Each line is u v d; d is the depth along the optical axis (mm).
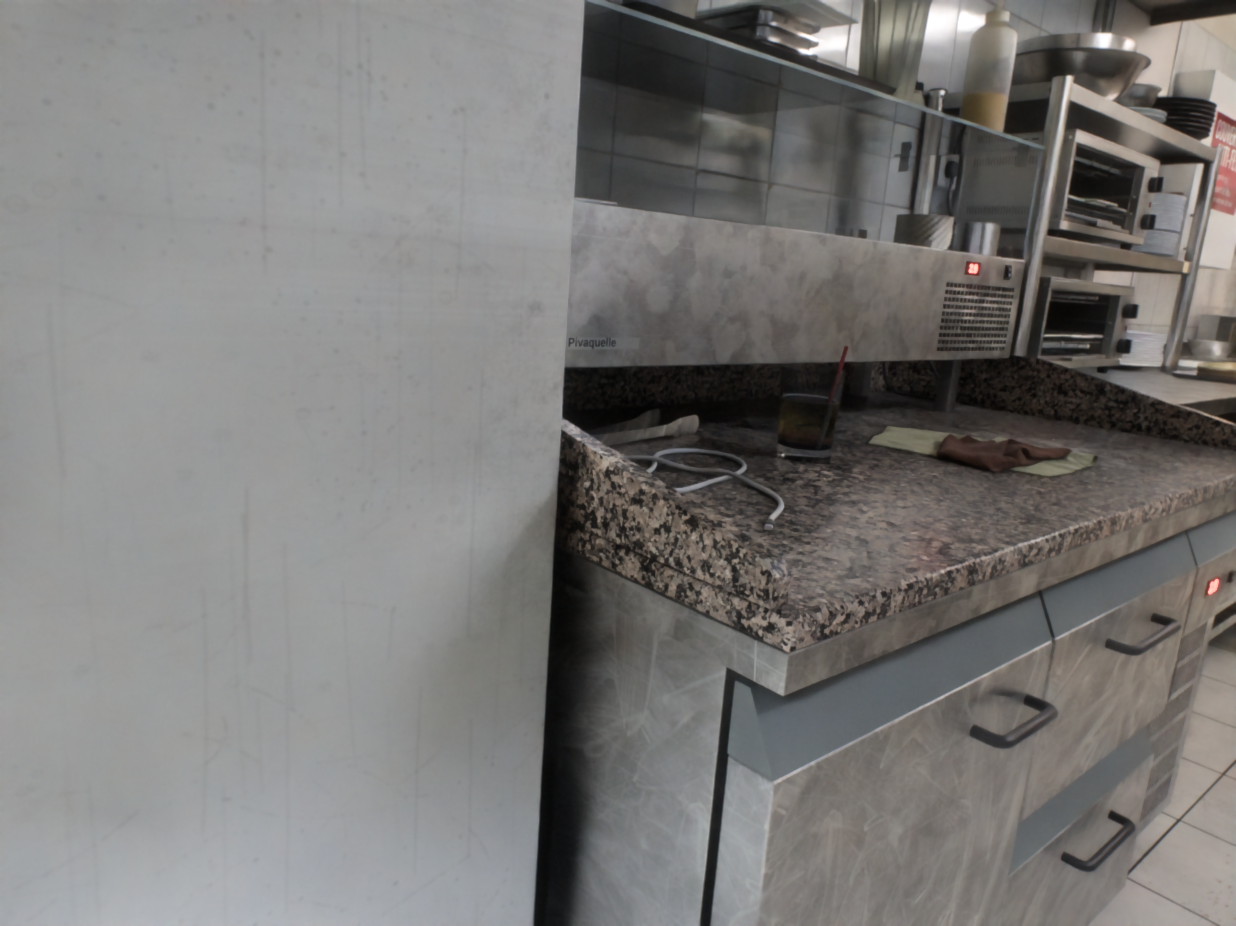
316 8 566
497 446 731
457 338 685
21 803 552
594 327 1020
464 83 643
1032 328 1973
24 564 525
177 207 538
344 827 712
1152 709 1310
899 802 814
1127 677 1194
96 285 519
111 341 530
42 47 478
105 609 560
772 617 638
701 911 744
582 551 806
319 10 567
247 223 566
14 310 495
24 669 537
